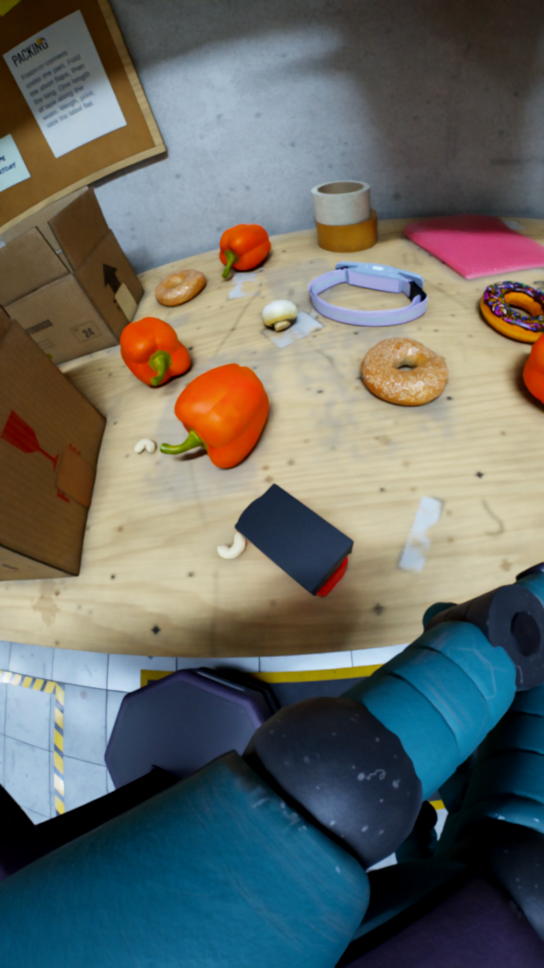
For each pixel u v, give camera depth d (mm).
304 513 199
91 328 434
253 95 331
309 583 180
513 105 294
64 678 1105
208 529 293
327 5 209
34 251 309
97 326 433
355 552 257
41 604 292
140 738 740
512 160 381
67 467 306
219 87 316
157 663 1079
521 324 297
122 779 689
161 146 386
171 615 263
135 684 1054
